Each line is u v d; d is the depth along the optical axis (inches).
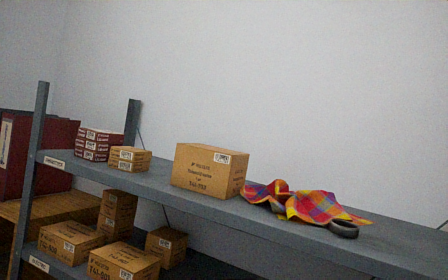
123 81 53.83
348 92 37.80
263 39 42.85
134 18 53.24
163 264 38.89
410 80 34.99
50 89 61.30
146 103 51.44
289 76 41.07
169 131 49.21
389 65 35.96
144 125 51.46
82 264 36.52
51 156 35.96
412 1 35.18
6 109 51.98
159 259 35.26
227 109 44.88
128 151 34.25
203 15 47.22
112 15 55.54
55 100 61.51
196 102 47.21
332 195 31.37
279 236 23.90
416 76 34.75
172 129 48.97
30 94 58.04
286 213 28.03
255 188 35.95
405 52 35.30
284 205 30.38
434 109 33.90
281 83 41.51
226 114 44.92
